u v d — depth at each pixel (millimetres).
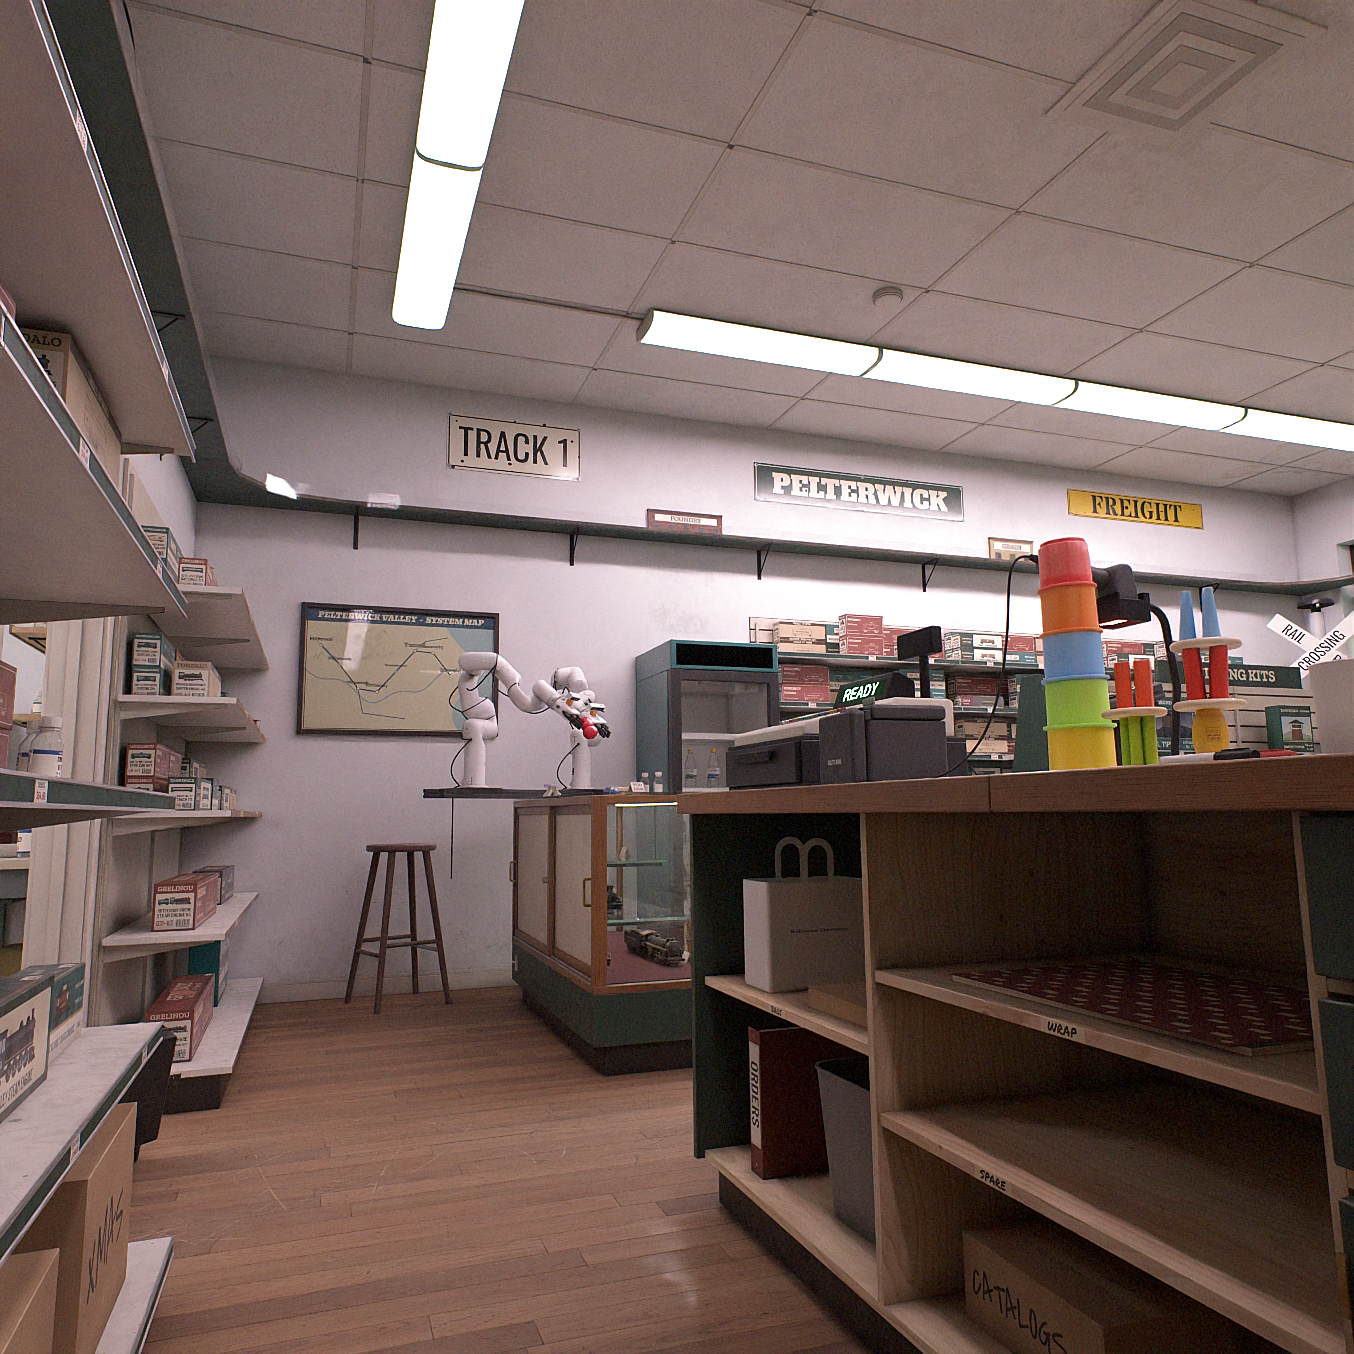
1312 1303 960
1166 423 6008
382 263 4173
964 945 1654
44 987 1413
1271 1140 1424
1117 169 3621
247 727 4004
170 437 1887
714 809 2132
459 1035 3943
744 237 4011
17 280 1337
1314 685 944
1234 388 5522
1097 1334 1236
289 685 4909
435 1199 2269
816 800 1695
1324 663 928
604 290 4403
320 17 2897
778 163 3559
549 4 2856
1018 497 6593
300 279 4292
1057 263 4233
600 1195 2279
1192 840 1711
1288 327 4831
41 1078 1418
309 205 3777
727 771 2295
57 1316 1296
